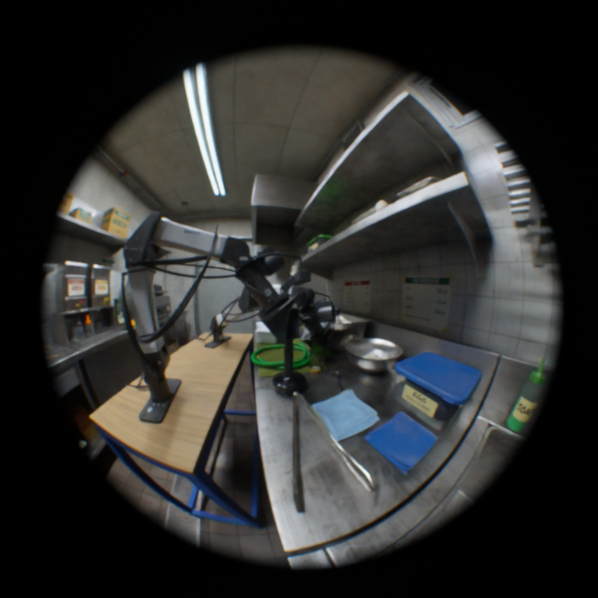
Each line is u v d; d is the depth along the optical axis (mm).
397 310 598
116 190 486
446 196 146
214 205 1826
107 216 467
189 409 255
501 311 179
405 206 232
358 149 336
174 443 148
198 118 373
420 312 480
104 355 406
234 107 398
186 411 245
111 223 517
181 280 2099
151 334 230
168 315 1458
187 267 2112
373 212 414
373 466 150
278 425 271
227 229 2253
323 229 1133
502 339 169
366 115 447
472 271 268
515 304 134
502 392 122
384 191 563
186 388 331
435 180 185
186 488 283
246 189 1573
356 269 885
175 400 268
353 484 123
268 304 365
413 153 271
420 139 197
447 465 87
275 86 277
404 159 318
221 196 1629
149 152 452
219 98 277
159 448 119
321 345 558
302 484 132
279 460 180
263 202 1066
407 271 534
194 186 1251
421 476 95
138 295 211
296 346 742
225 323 699
